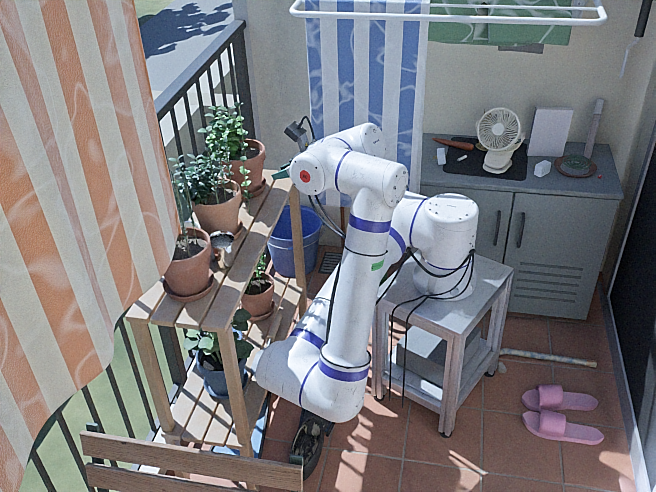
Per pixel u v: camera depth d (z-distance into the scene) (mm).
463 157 2404
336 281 1608
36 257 864
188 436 1844
